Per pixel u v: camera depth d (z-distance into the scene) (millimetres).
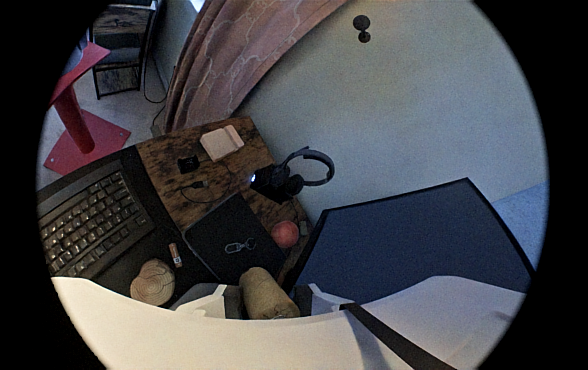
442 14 153
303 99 488
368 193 525
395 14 222
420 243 175
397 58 289
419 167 392
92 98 440
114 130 573
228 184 396
